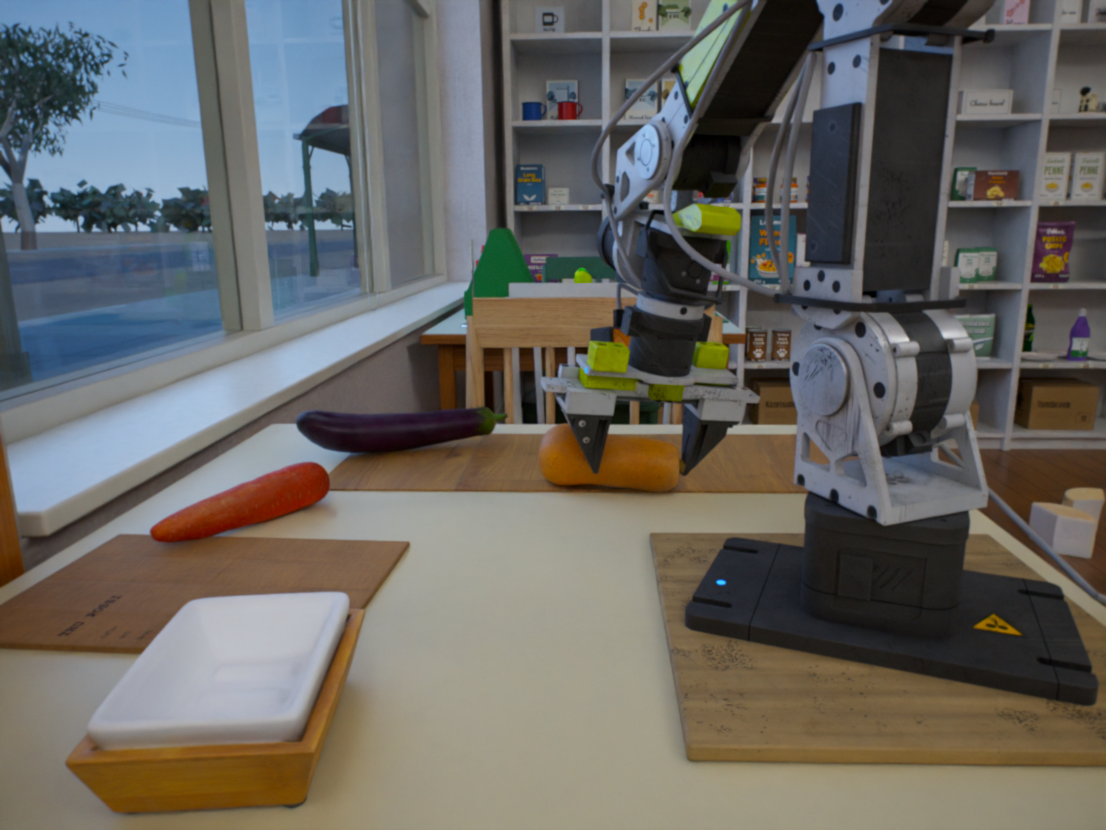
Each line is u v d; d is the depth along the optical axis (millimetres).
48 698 421
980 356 3510
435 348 2172
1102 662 429
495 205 3384
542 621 498
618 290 761
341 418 836
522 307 1225
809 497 469
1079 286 3337
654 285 656
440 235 3067
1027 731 372
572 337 1236
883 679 415
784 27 516
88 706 414
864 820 330
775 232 3370
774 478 766
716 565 531
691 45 497
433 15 2894
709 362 718
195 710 371
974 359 440
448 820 332
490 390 2561
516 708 409
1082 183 3289
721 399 706
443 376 1891
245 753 320
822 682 413
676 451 721
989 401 3626
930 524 426
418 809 339
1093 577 2251
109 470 726
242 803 336
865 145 419
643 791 348
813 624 452
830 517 442
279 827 329
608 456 715
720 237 644
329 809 339
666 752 374
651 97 3470
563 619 501
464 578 560
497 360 1885
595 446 704
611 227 685
